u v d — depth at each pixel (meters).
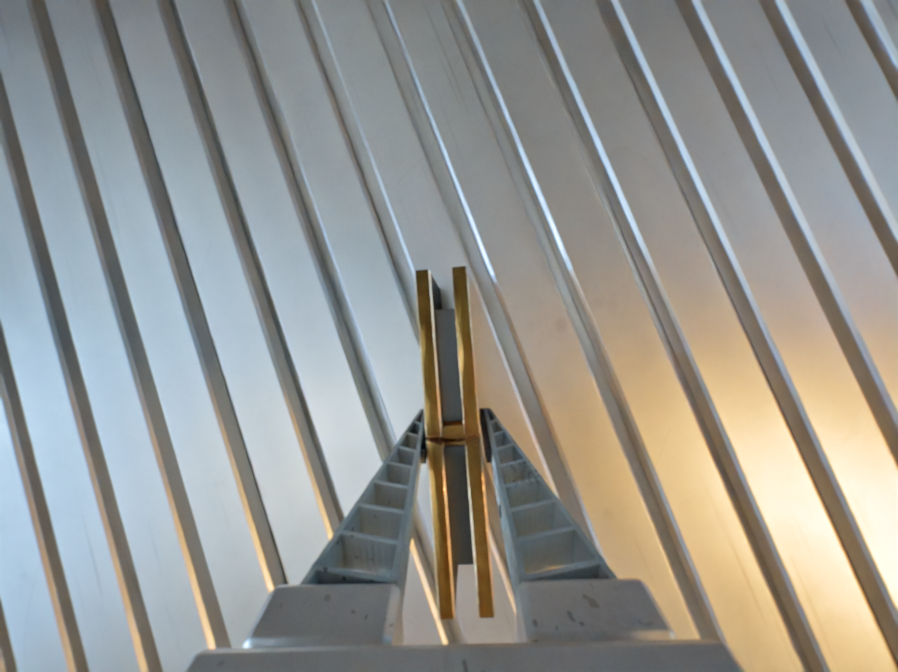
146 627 0.167
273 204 0.172
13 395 0.178
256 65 0.191
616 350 0.156
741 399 0.151
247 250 0.179
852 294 0.152
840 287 0.152
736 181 0.158
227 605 0.160
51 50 0.192
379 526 0.092
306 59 0.176
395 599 0.065
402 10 0.175
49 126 0.183
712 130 0.160
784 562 0.146
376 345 0.164
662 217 0.159
